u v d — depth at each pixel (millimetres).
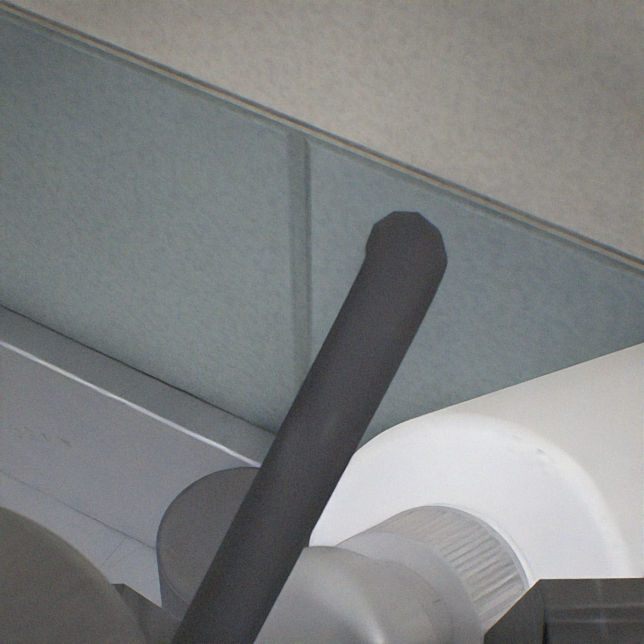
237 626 86
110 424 726
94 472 772
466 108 489
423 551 263
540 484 283
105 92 574
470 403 305
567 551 282
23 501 821
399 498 295
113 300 680
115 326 695
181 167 585
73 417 739
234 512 579
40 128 612
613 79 451
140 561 801
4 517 59
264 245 595
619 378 342
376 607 236
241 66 527
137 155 593
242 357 661
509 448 285
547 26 449
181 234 617
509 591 274
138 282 659
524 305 544
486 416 289
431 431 291
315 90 517
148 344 692
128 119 579
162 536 574
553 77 461
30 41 574
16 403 759
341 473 84
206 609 86
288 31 503
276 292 613
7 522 59
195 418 698
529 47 458
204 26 521
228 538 86
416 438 293
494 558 274
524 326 553
